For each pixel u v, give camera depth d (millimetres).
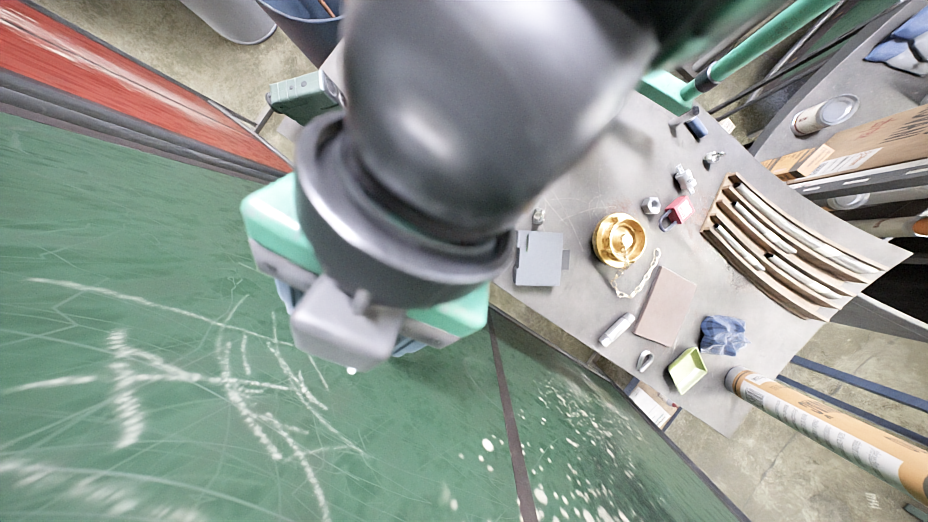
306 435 128
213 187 307
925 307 725
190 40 996
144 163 264
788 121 650
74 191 186
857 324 743
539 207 341
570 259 348
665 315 355
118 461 91
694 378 361
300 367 171
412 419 201
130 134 299
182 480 92
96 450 92
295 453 116
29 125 235
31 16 534
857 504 1370
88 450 92
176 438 99
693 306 368
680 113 268
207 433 104
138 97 454
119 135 293
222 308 162
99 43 633
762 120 1185
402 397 220
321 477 114
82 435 94
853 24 818
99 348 113
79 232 158
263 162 615
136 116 378
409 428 188
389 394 212
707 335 356
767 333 383
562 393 500
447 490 151
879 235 550
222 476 96
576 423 390
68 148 229
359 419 165
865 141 602
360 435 153
